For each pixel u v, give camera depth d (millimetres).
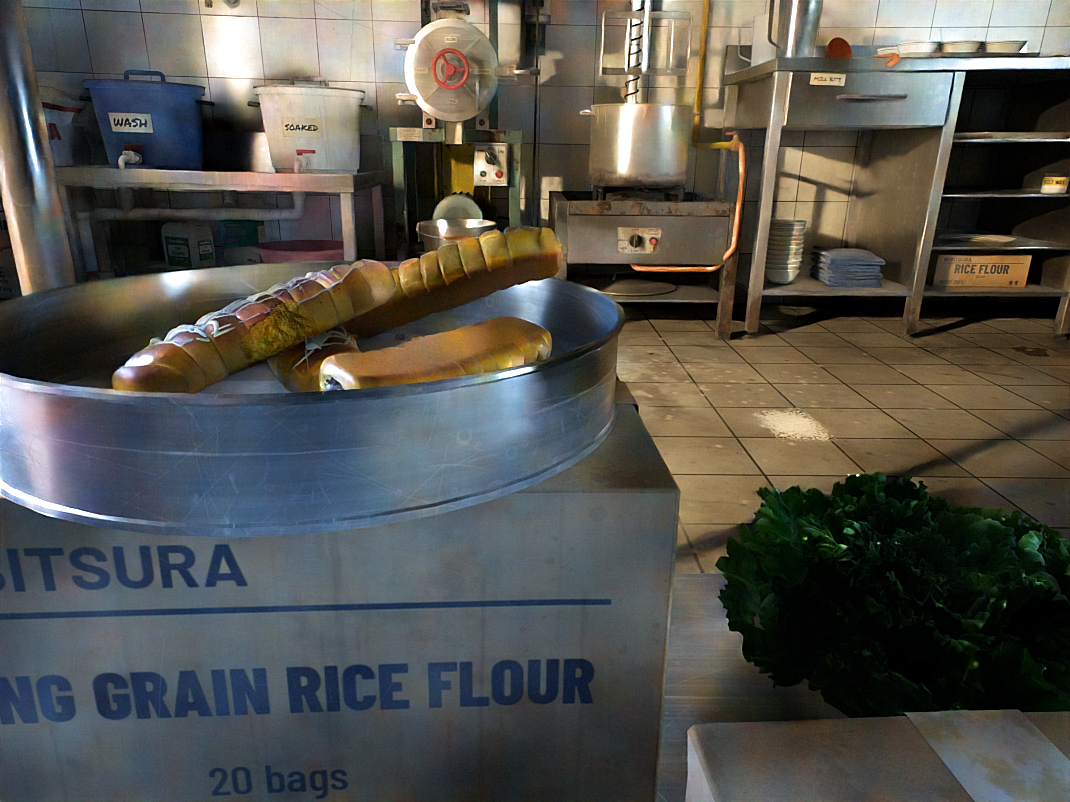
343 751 392
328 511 309
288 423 293
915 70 2240
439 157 2808
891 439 1645
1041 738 305
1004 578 506
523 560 364
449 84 2302
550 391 351
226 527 303
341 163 2523
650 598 373
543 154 2878
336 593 363
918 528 548
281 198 2913
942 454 1568
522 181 2908
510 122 2840
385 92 2800
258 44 2744
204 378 415
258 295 445
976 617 442
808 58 2220
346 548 356
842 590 494
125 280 526
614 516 358
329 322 452
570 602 372
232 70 2770
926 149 2452
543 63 2779
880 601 479
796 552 524
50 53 2746
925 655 454
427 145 2860
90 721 378
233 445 294
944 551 526
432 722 390
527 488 354
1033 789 281
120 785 391
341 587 362
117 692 373
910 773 287
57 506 318
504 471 342
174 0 2698
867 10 2747
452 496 328
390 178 2896
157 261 2895
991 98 2849
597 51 2770
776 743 299
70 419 300
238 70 2770
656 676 388
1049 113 2587
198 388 416
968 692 433
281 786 397
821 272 2622
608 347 401
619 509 357
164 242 2578
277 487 301
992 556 497
